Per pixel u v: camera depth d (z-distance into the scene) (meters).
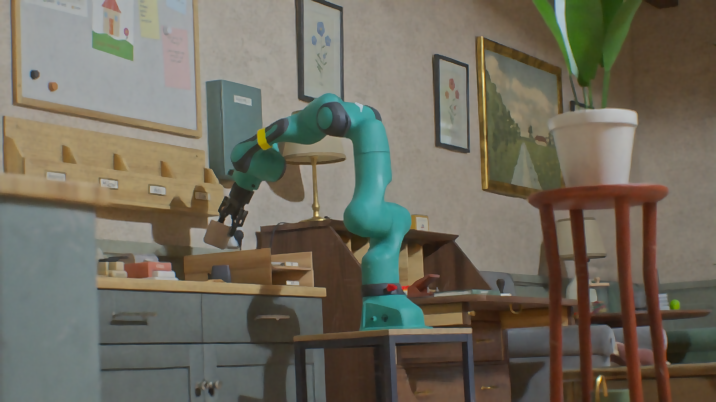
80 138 4.817
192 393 4.436
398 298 4.494
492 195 7.472
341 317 5.426
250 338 4.721
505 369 6.133
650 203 3.443
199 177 5.350
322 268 5.481
